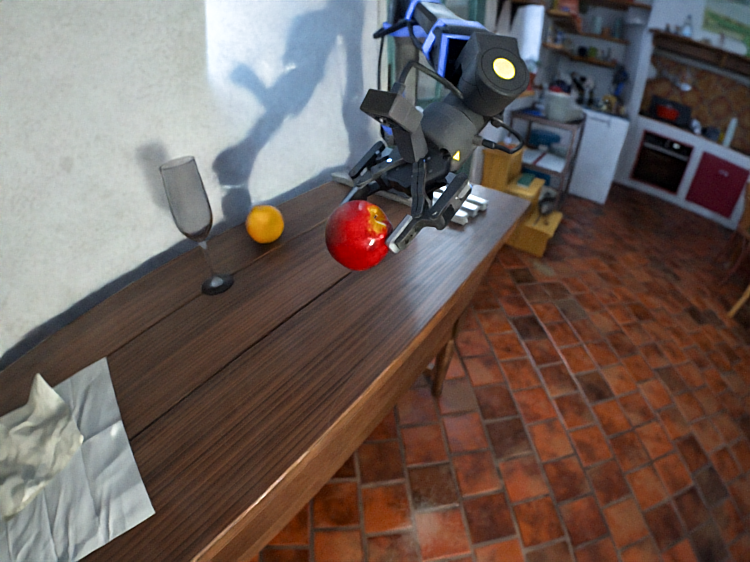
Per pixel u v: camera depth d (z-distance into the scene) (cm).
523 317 157.2
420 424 116.2
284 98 72.2
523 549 78.9
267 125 72.2
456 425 114.7
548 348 140.7
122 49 39.5
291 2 59.5
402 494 95.8
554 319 155.2
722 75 210.3
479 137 31.6
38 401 30.8
